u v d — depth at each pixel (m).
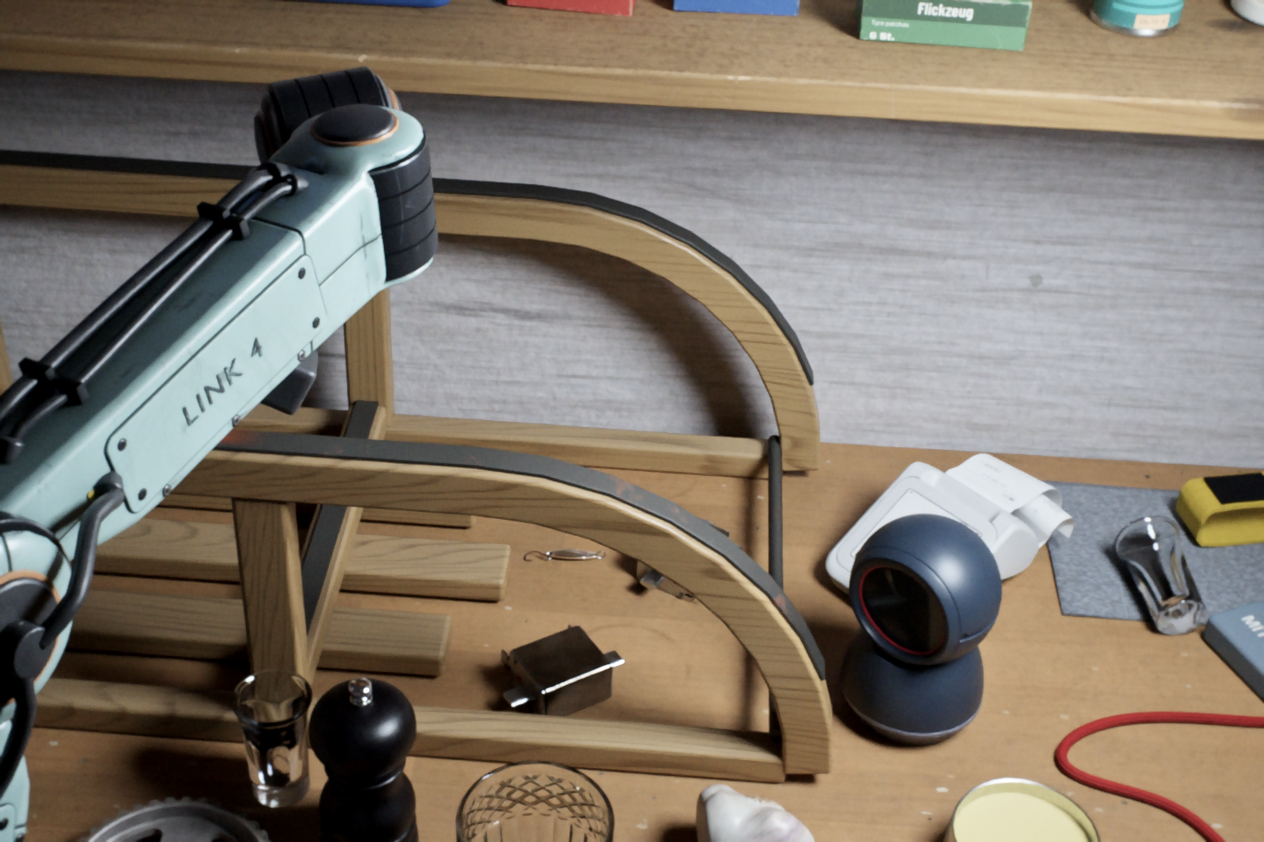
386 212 0.632
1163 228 1.263
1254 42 1.049
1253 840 1.060
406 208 0.636
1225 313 1.301
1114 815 1.072
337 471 0.964
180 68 1.000
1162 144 1.226
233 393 0.587
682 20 1.045
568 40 1.017
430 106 1.238
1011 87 0.987
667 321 1.330
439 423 1.332
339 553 1.173
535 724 1.085
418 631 1.149
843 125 1.230
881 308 1.314
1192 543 1.281
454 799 1.064
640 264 1.225
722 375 1.356
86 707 1.086
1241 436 1.363
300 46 0.997
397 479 0.964
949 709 1.089
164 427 0.562
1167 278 1.287
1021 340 1.324
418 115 1.242
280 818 1.047
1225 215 1.255
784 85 0.987
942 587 1.035
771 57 1.008
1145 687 1.163
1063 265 1.285
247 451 0.966
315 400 1.389
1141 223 1.262
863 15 1.021
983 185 1.251
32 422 0.533
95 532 0.525
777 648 1.016
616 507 0.966
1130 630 1.207
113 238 1.313
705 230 1.284
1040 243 1.276
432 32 1.019
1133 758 1.111
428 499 0.971
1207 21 1.072
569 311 1.330
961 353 1.333
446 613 1.197
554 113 1.236
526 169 1.263
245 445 0.967
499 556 1.212
